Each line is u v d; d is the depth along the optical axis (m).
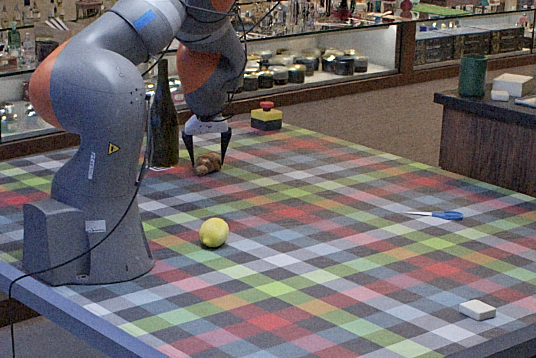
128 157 2.151
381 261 2.351
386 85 4.773
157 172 2.948
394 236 2.500
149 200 2.719
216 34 2.479
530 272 2.309
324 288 2.204
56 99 2.100
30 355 3.085
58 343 3.160
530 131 2.898
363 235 2.503
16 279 2.206
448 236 2.509
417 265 2.333
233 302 2.132
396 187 2.856
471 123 3.033
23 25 5.159
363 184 2.874
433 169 3.024
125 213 2.122
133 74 2.103
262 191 2.801
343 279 2.251
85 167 2.138
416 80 4.897
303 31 5.043
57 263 2.184
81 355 3.089
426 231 2.537
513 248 2.444
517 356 2.087
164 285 2.207
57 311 2.209
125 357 2.045
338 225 2.564
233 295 2.164
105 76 2.064
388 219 2.612
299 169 2.994
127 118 2.097
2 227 2.524
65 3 5.271
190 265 2.311
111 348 2.077
